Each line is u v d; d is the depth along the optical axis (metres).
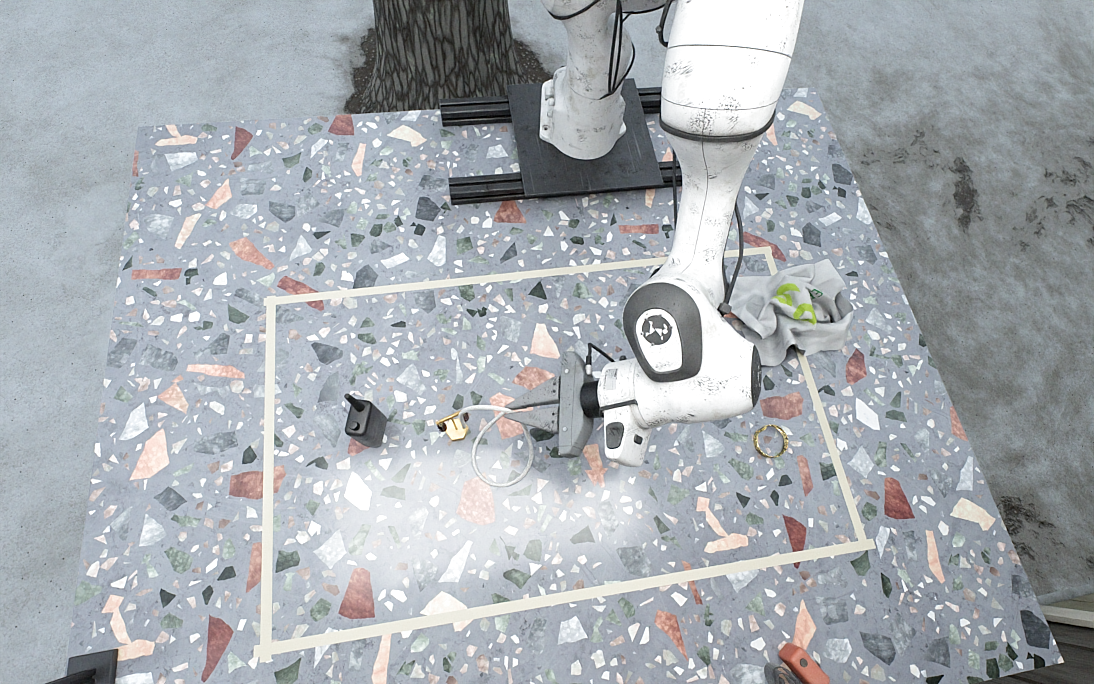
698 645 0.796
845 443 0.930
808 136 1.180
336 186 1.029
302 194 1.017
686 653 0.791
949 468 0.930
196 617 0.754
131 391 0.858
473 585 0.799
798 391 0.958
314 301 0.941
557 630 0.787
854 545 0.868
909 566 0.864
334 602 0.776
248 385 0.878
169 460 0.826
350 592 0.782
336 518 0.817
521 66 1.983
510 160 1.087
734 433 0.919
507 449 0.876
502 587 0.802
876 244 1.090
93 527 0.784
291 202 1.008
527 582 0.807
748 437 0.919
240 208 0.994
